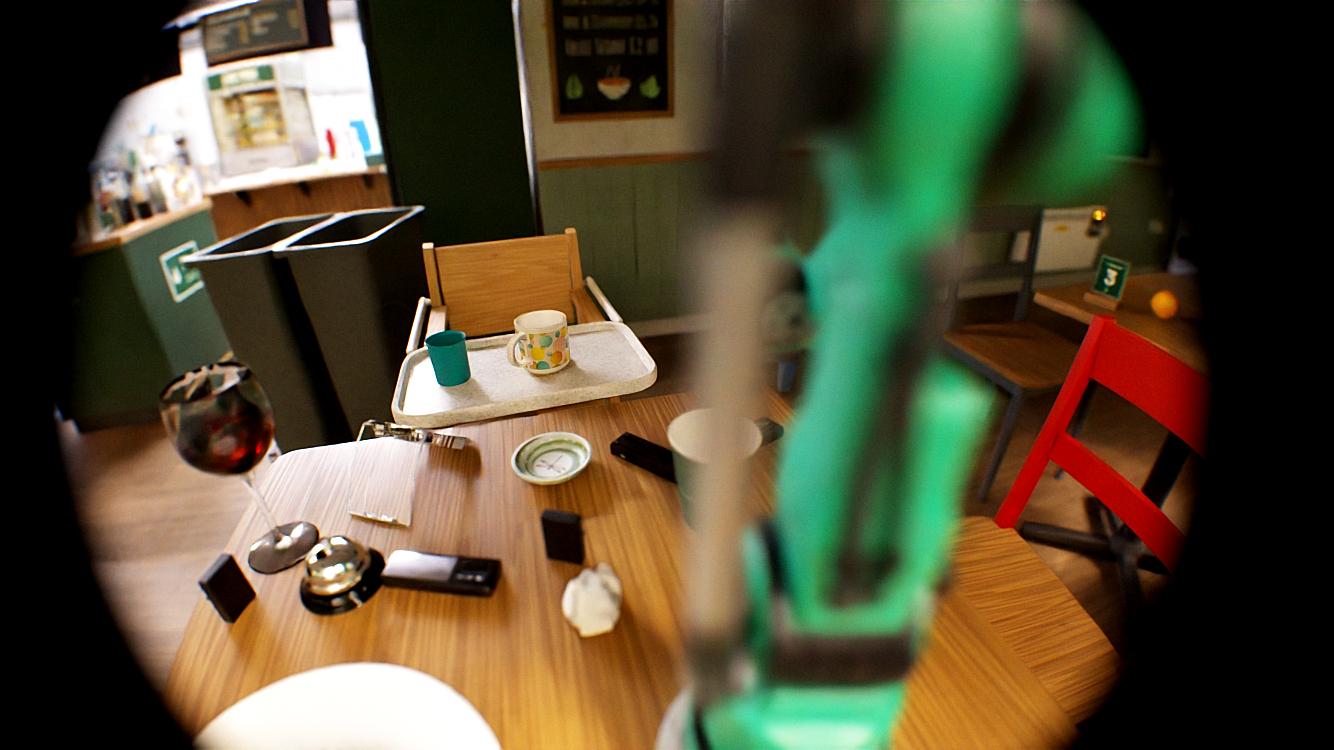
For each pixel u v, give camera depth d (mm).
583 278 2549
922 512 142
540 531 524
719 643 143
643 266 2594
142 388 1999
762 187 72
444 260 1159
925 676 365
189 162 5400
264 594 449
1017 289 3282
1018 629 682
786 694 192
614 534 518
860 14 62
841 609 158
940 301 99
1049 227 2976
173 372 2028
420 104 2157
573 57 2080
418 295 1610
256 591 451
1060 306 1074
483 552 501
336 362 1405
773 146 70
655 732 343
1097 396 2059
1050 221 2956
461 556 474
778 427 647
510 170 2377
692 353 2579
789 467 176
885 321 112
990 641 384
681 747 291
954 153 88
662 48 2141
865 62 86
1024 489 822
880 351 114
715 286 85
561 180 2312
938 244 96
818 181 2603
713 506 113
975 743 312
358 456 648
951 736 320
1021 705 331
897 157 90
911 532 144
